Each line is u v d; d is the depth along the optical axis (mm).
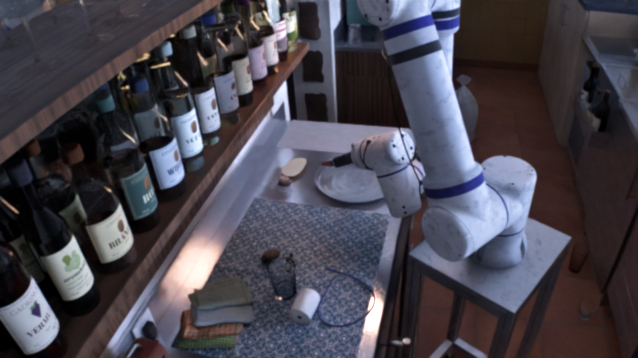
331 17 2897
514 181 1265
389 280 1447
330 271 1472
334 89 3165
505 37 4629
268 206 1747
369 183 1824
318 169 1887
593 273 2549
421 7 1107
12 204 730
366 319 1318
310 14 2876
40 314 657
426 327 2355
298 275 1465
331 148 2041
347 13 3137
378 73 3064
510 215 1267
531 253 1437
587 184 2823
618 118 2313
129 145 992
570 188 3178
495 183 1271
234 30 1357
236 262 1524
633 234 2000
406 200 1421
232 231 1648
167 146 958
